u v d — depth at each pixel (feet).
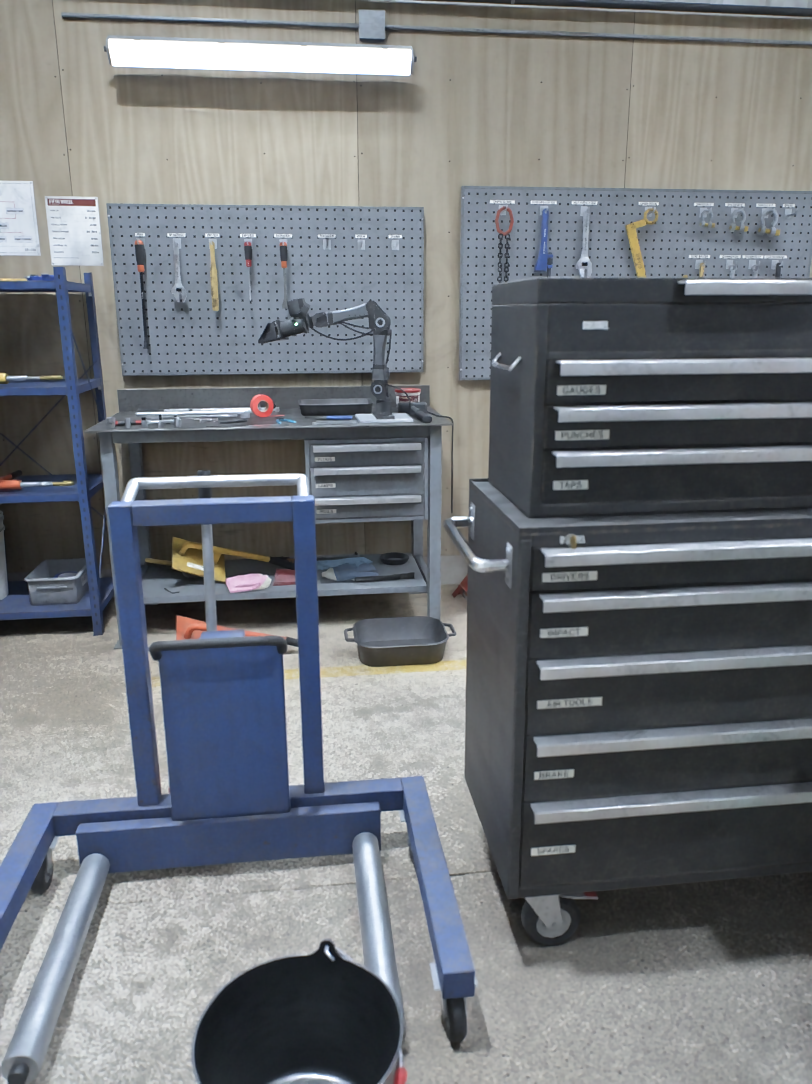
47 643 11.281
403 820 6.669
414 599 12.967
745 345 5.027
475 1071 4.879
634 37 11.807
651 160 12.331
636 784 5.411
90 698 9.654
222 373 12.231
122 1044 5.069
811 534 5.096
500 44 11.664
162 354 12.055
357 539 13.290
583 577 4.977
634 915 6.139
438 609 11.577
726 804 5.407
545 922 5.735
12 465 12.324
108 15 10.926
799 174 12.658
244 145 11.591
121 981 5.549
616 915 6.140
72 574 12.028
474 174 12.071
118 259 11.650
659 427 5.095
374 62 11.063
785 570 5.138
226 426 10.535
